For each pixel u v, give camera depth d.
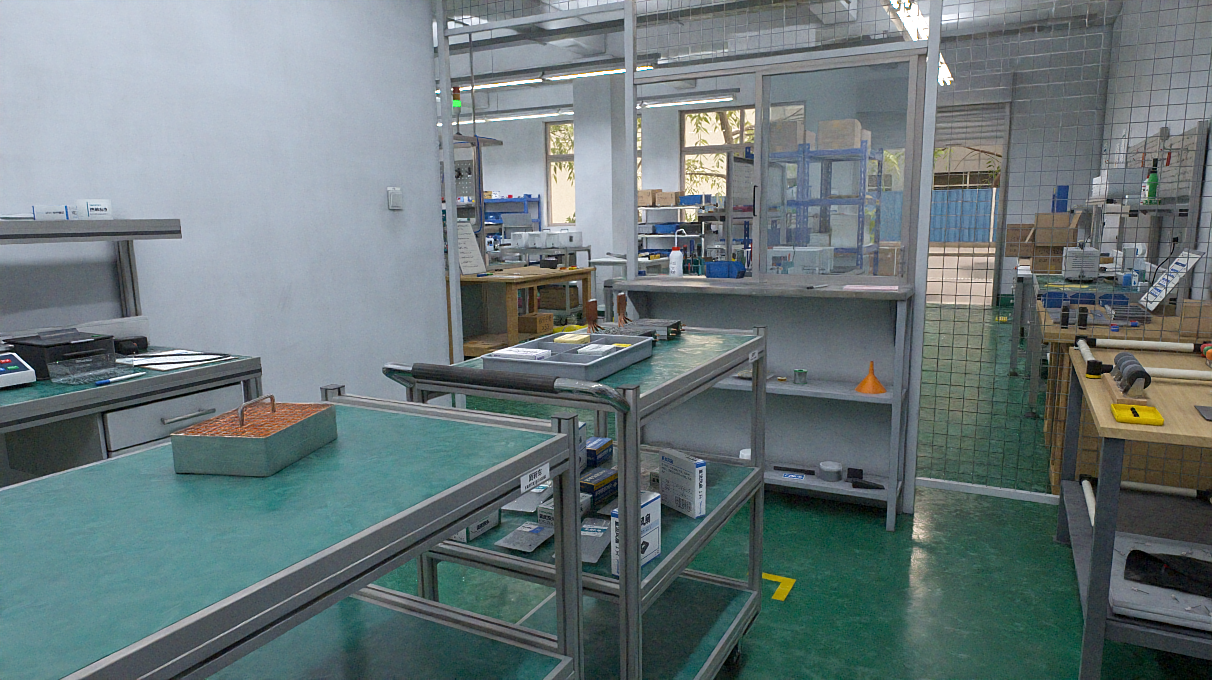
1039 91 9.245
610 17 8.184
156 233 2.355
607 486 1.806
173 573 0.680
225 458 0.936
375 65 3.517
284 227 3.137
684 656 1.771
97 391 1.927
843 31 7.694
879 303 3.042
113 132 2.522
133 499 0.864
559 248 8.413
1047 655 2.101
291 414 1.035
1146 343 2.583
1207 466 2.944
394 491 0.876
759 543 2.047
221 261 2.897
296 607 0.685
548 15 3.512
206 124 2.808
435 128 3.906
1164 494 2.616
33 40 2.302
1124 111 7.297
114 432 1.982
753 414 1.997
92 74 2.453
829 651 2.136
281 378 3.174
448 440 1.074
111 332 2.475
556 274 6.183
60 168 2.390
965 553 2.733
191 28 2.733
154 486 0.905
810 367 3.212
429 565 1.571
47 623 0.598
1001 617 2.300
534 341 1.670
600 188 8.964
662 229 11.183
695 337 1.942
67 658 0.549
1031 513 3.084
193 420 2.174
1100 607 1.801
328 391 1.317
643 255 8.371
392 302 3.716
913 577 2.560
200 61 2.771
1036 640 2.175
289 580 0.677
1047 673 2.019
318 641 1.212
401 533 0.802
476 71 9.603
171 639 0.582
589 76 7.787
